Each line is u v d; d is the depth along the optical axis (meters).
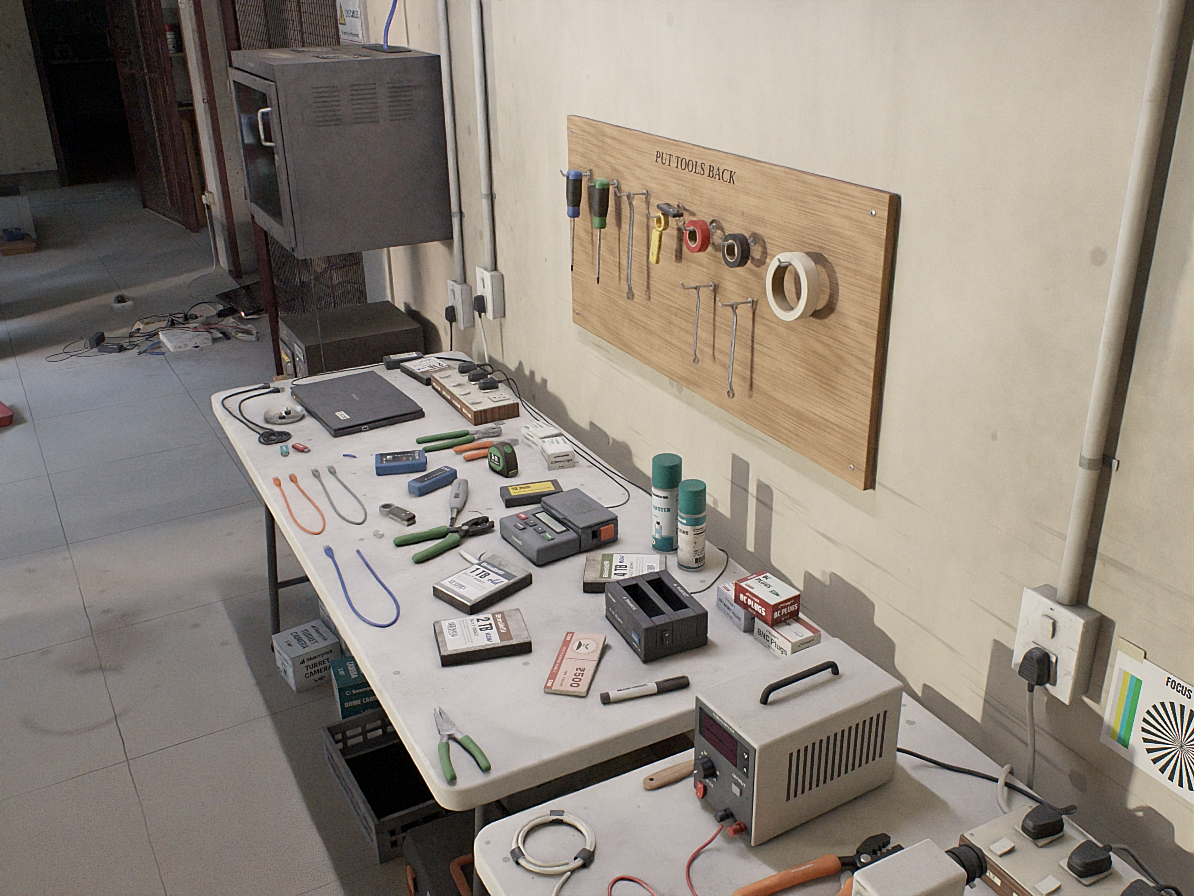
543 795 2.558
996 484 1.517
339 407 2.744
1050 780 1.541
